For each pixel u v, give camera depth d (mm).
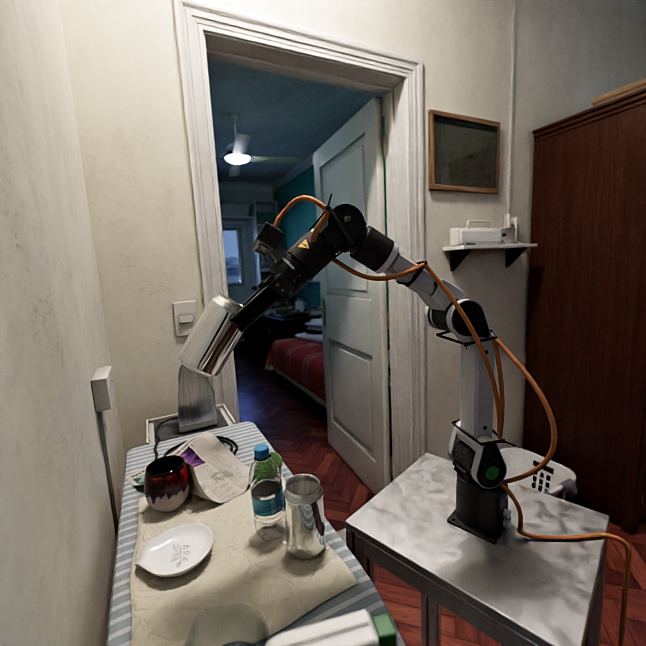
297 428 3044
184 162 1185
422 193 1615
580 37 2000
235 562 573
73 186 854
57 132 740
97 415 789
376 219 1748
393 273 568
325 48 1345
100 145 1078
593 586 533
